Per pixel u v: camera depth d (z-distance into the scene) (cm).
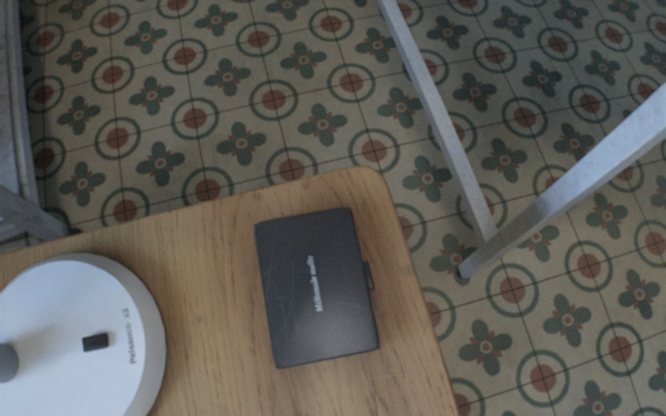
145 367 33.7
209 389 35.5
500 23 125.0
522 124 114.3
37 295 35.2
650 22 127.5
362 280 36.0
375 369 36.2
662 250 103.8
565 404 92.5
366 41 121.8
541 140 112.9
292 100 115.5
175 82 117.1
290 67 118.8
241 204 40.5
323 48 120.9
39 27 123.7
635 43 124.4
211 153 110.5
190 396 35.3
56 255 38.8
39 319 34.6
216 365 36.1
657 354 95.7
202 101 115.2
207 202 40.6
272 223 37.4
